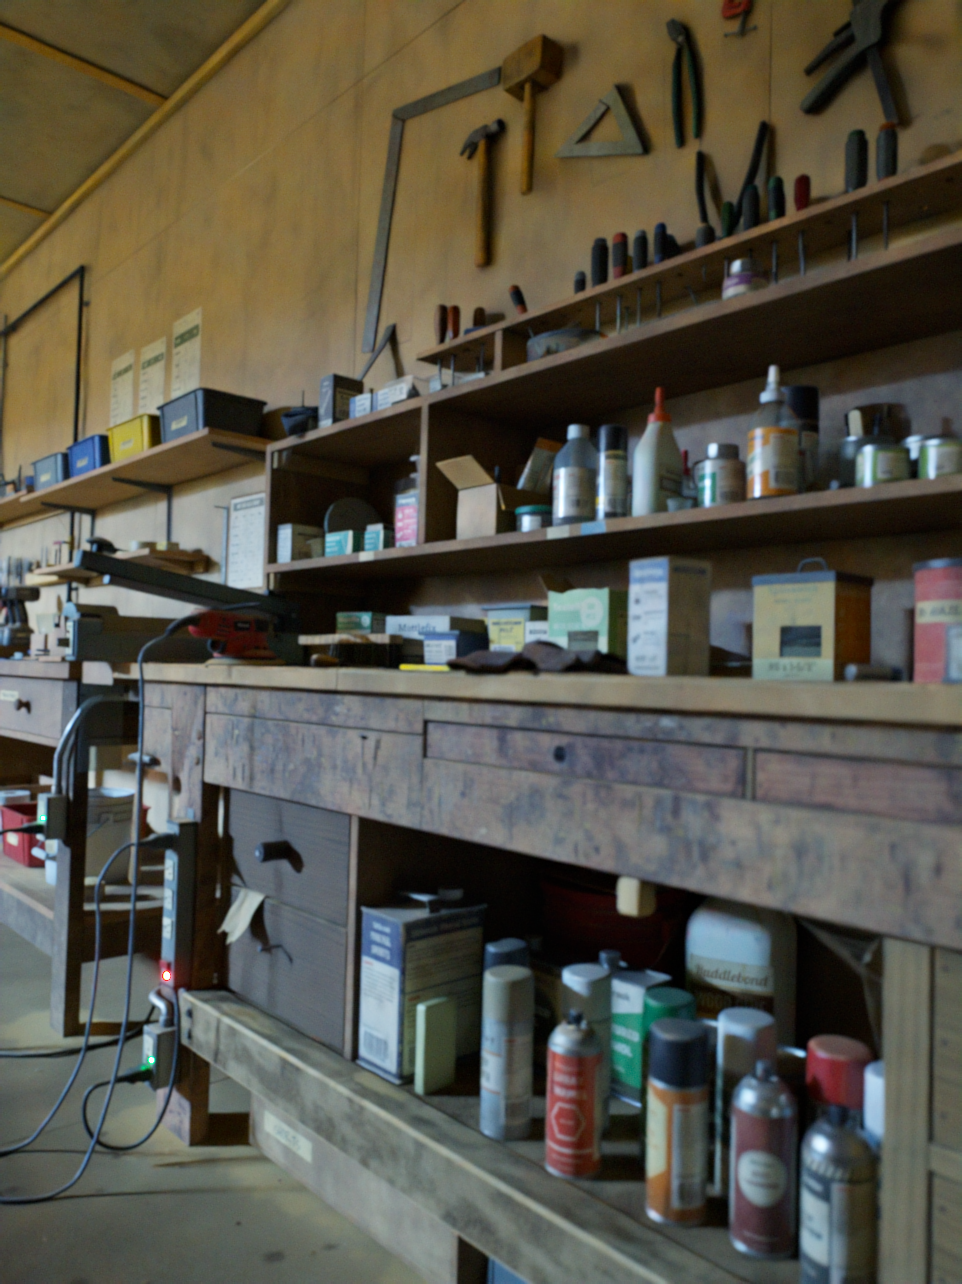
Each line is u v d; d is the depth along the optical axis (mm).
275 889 1577
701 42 1713
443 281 2233
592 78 1907
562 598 1476
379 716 1316
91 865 2491
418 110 2323
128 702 2260
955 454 1108
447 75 2253
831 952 1462
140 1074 1673
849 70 1483
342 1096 1299
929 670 1147
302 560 2096
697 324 1352
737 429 1611
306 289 2687
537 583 1948
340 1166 1465
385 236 2404
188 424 2684
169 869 1693
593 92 1903
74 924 2172
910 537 1387
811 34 1551
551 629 1489
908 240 1419
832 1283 857
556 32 1988
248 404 2691
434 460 1796
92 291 3947
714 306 1323
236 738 1616
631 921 1489
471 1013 1421
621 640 1430
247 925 1589
